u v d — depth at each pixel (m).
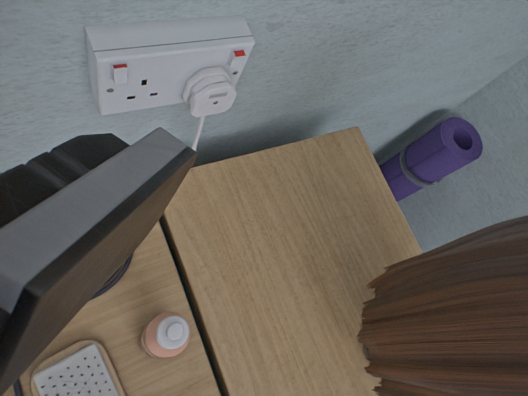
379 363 0.439
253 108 0.608
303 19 0.452
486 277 0.318
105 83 0.364
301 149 0.648
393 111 0.913
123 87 0.379
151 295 0.498
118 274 0.490
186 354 0.489
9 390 0.424
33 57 0.352
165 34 0.365
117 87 0.376
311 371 0.532
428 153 1.023
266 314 0.537
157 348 0.383
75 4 0.318
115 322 0.476
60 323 0.050
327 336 0.555
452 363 0.339
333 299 0.577
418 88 0.833
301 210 0.610
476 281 0.324
